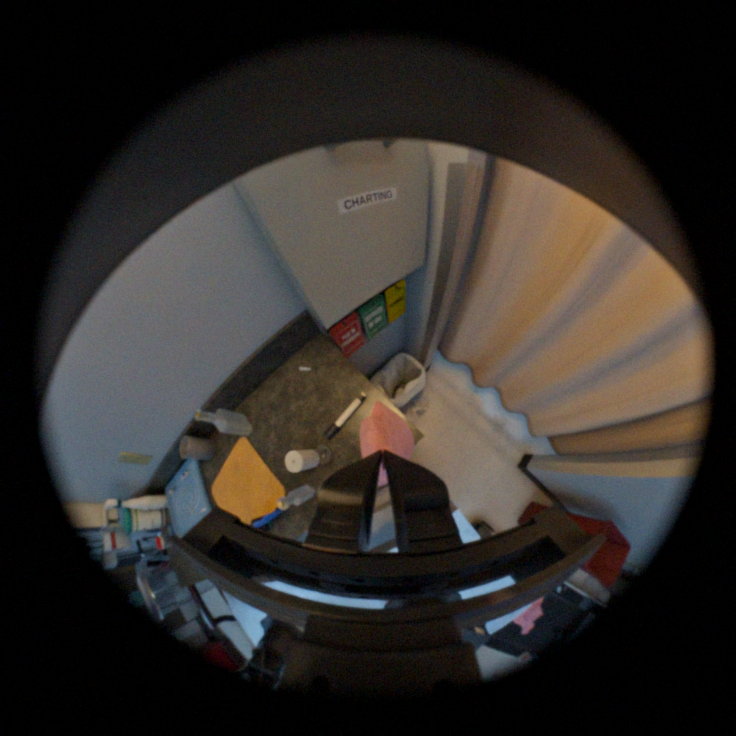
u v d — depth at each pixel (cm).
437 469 96.0
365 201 21.7
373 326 66.0
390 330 84.9
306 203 16.7
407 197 25.4
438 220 33.4
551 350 117.2
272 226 16.3
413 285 63.2
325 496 5.1
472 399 114.6
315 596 17.0
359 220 24.3
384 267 37.8
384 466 12.1
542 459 64.8
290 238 19.5
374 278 38.4
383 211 25.5
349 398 38.3
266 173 10.2
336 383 40.8
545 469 56.9
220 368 32.7
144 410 18.0
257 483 30.1
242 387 39.8
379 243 31.3
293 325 40.9
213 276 20.3
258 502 27.6
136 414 16.1
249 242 21.3
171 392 23.6
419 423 113.1
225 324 28.0
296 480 30.3
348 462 31.3
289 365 46.2
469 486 85.3
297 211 16.9
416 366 97.4
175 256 12.8
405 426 24.0
